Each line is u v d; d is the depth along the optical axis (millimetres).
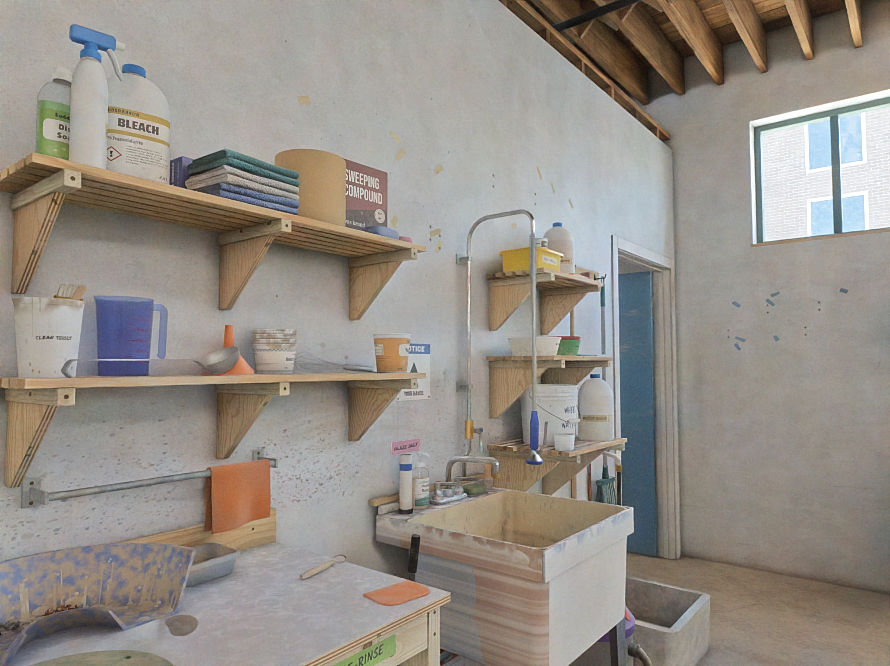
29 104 1237
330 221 1570
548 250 2420
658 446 4385
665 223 4355
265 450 1652
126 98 1216
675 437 4339
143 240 1410
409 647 1209
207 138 1546
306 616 1154
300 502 1739
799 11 3530
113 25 1372
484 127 2551
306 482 1758
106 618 1097
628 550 4448
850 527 3766
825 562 3840
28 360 1071
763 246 4130
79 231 1303
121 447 1356
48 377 1080
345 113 1926
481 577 1684
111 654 988
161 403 1431
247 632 1085
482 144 2535
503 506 2307
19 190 1176
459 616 1731
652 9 3889
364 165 1826
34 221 1134
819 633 3098
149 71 1434
